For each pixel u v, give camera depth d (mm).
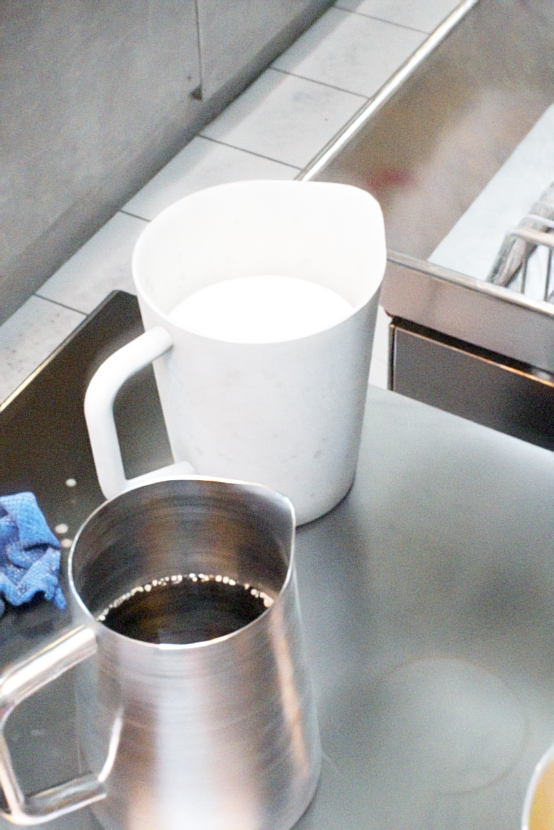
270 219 882
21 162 2111
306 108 2733
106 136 2268
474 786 782
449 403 1162
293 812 761
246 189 870
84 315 2387
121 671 677
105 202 2506
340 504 909
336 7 2951
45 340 2352
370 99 2750
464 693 820
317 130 2689
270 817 748
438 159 1199
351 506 907
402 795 780
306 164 2628
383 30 2893
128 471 929
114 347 1000
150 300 805
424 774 788
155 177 2611
